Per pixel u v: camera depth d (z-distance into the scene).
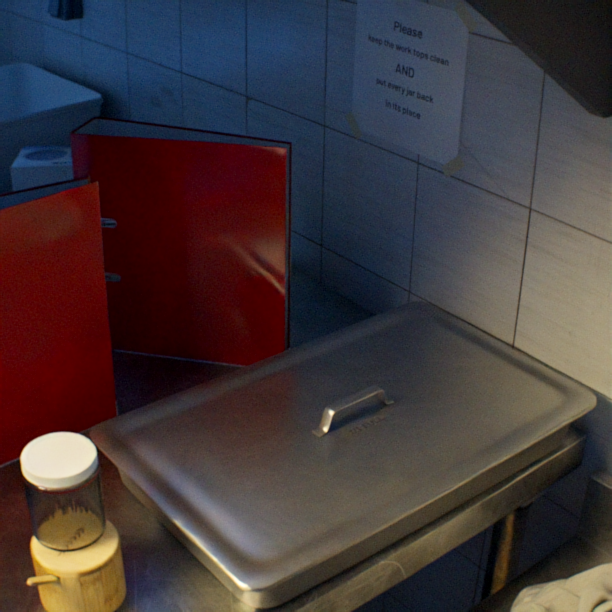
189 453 1.081
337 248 1.564
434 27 1.260
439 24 1.252
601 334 1.196
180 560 1.023
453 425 1.135
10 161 1.869
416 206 1.394
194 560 1.023
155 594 0.976
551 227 1.212
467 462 1.070
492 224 1.289
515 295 1.294
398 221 1.434
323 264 1.606
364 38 1.370
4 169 1.868
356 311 1.510
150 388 1.313
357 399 1.133
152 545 1.042
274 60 1.550
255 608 0.963
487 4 0.873
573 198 1.171
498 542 1.310
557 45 0.963
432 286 1.417
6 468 1.150
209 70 1.700
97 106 1.951
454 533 1.103
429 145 1.334
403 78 1.331
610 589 1.037
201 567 1.014
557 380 1.219
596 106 1.047
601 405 1.227
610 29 1.013
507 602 1.159
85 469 0.896
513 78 1.188
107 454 1.073
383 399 1.166
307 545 0.957
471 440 1.110
